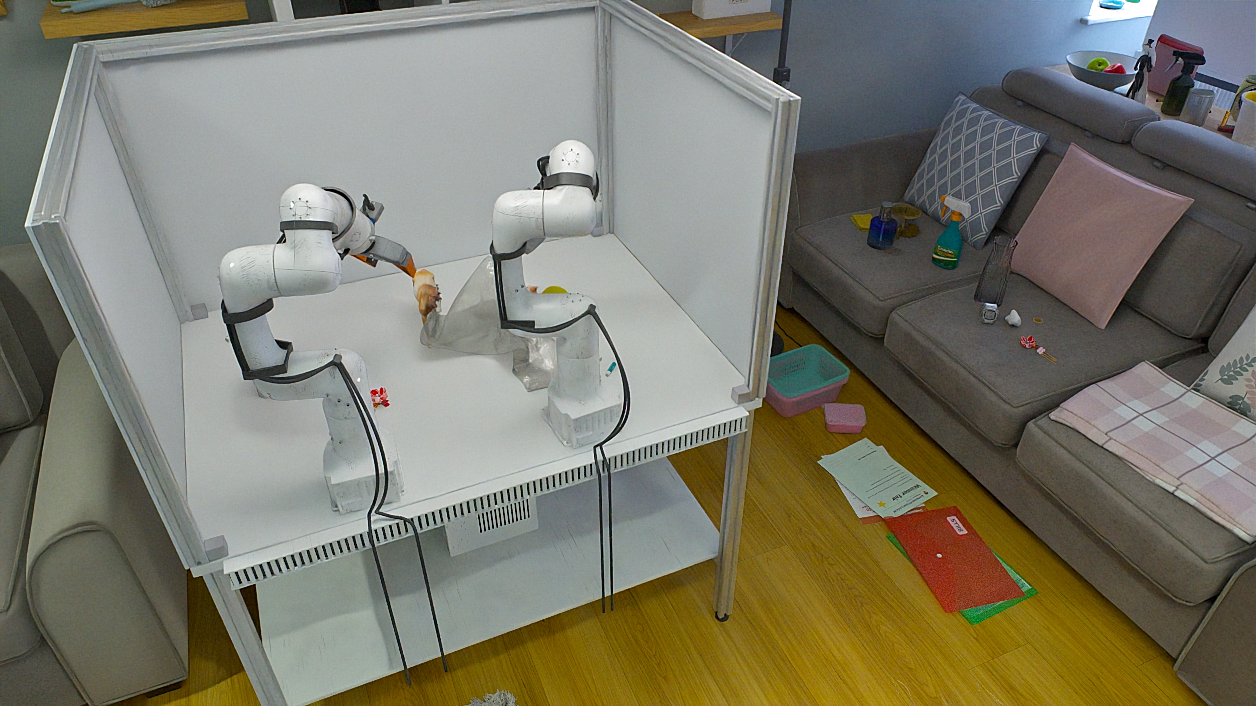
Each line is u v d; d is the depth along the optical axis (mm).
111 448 1840
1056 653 2103
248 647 1558
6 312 2067
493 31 1921
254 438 1642
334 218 1298
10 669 1773
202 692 2012
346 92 1861
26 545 1823
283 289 1260
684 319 1979
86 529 1650
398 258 1595
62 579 1686
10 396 2013
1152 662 2083
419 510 1495
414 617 1909
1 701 1804
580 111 2115
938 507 2499
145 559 1842
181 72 1710
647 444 1635
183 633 2009
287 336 1919
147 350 1511
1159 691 2020
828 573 2301
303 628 1885
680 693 2013
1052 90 2833
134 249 1639
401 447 1622
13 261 2061
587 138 2163
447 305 2024
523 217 1398
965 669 2066
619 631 2151
